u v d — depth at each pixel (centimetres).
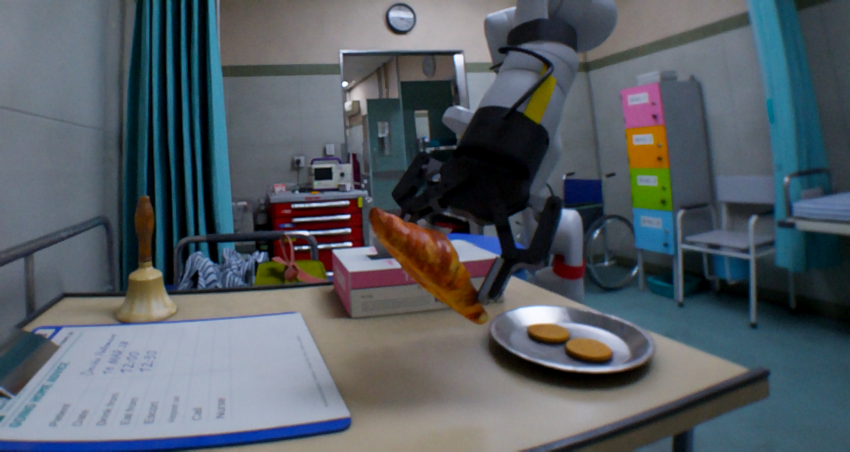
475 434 23.4
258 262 104.6
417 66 570.1
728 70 221.8
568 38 34.9
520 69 34.9
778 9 170.9
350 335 40.8
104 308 50.4
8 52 72.1
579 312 37.5
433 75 520.8
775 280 187.5
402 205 36.5
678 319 198.0
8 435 23.3
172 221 140.0
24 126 77.5
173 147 134.2
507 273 28.1
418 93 465.7
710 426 110.9
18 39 75.7
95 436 24.1
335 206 257.6
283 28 329.8
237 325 43.8
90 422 25.7
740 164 214.4
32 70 81.2
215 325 43.9
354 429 25.3
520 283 52.2
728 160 222.8
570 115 343.5
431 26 342.2
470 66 340.1
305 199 256.7
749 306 191.5
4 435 23.2
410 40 338.6
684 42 253.7
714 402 21.4
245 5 329.5
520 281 53.0
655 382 25.0
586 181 294.6
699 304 210.7
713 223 223.9
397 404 27.9
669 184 231.0
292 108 321.1
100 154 120.3
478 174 33.7
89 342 39.1
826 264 153.2
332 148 316.4
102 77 124.1
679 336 179.0
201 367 34.3
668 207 231.1
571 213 69.1
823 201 133.9
